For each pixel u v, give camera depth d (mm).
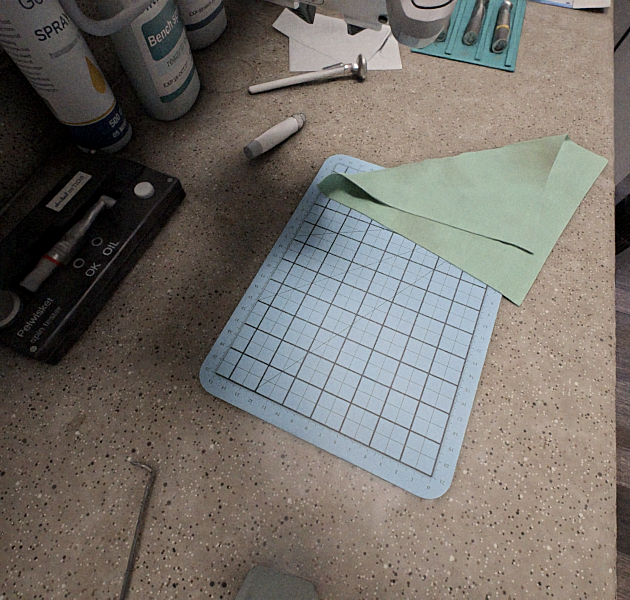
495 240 354
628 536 1015
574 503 263
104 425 287
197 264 350
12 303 291
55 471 273
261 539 254
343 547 252
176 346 315
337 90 457
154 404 294
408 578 244
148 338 318
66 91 338
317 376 299
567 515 260
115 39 353
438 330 316
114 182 355
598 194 385
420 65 478
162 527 257
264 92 456
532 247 350
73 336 308
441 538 254
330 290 333
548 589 242
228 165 404
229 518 260
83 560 249
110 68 449
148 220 339
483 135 423
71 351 313
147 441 282
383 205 373
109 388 299
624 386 1192
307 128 429
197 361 309
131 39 348
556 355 310
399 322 319
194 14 453
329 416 286
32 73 321
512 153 400
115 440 282
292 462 275
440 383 297
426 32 155
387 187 375
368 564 248
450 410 287
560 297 333
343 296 331
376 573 246
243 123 432
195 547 252
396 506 262
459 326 318
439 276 339
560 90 456
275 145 417
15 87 353
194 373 304
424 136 422
